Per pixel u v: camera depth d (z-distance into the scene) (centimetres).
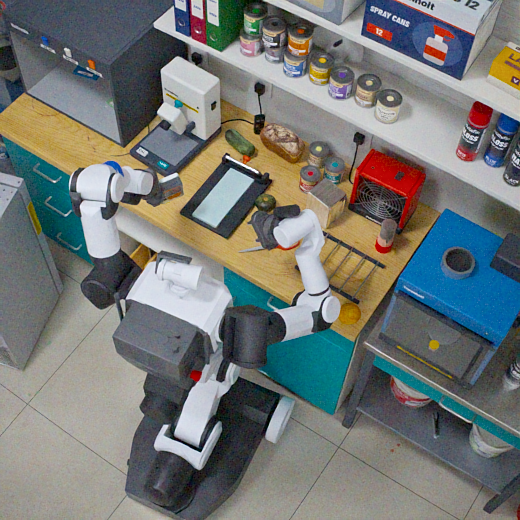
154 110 300.4
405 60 206.8
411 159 271.8
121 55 260.9
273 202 277.8
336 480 323.6
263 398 315.1
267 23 236.8
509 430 243.7
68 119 302.9
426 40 199.3
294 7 216.2
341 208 276.3
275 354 314.3
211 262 308.1
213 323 213.5
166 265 208.5
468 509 317.7
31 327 340.5
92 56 260.1
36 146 295.7
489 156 226.5
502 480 297.9
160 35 275.2
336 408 325.1
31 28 268.6
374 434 334.2
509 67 195.6
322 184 272.9
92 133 299.4
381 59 246.0
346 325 259.9
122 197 230.4
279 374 327.7
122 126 286.2
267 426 328.6
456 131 236.2
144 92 286.9
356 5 214.9
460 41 193.2
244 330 210.8
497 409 245.6
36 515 312.1
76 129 300.3
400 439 333.3
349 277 266.9
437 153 231.4
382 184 261.9
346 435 333.8
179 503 298.2
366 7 202.2
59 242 364.7
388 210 279.1
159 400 239.3
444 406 256.1
